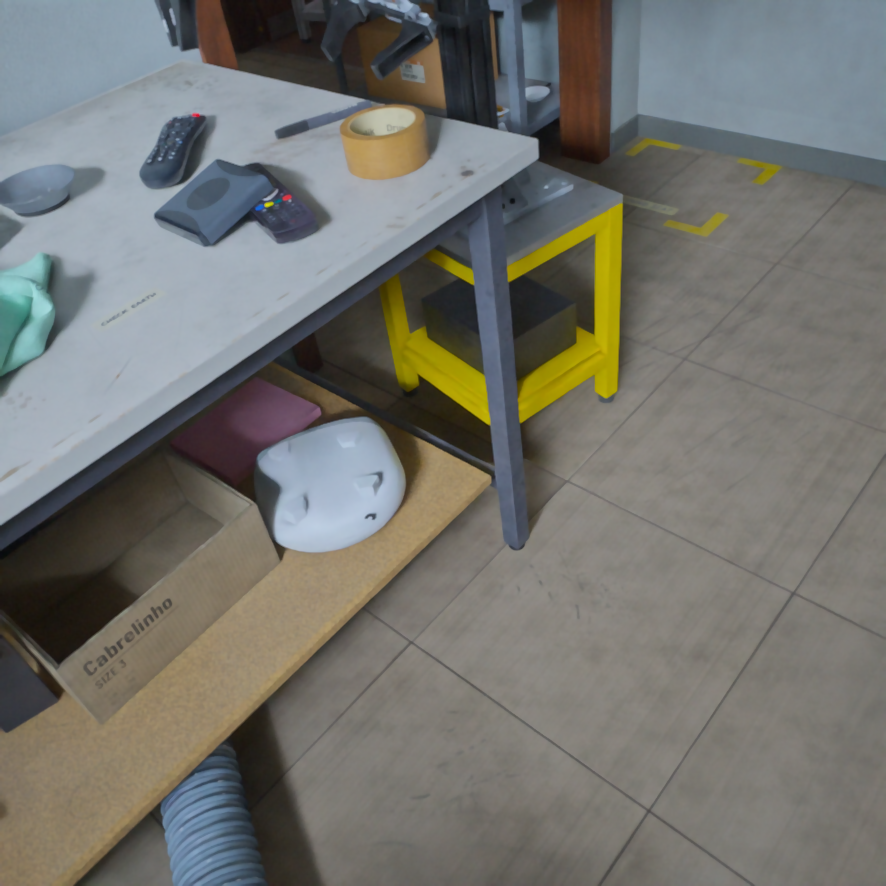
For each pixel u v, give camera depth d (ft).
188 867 3.453
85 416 2.310
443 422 5.807
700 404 5.612
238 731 4.263
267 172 3.171
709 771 3.813
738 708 4.016
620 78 8.109
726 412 5.524
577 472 5.294
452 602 4.681
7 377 2.501
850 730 3.870
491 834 3.730
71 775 3.528
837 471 5.029
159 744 3.582
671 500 5.026
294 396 5.129
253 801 3.982
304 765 4.082
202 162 3.500
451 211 3.027
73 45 4.193
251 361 2.739
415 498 4.457
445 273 7.228
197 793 3.654
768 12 7.173
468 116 4.369
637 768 3.866
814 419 5.374
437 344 5.654
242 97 4.014
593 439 5.494
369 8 3.689
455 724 4.140
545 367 5.326
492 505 5.180
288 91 3.994
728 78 7.751
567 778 3.872
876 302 6.178
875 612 4.301
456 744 4.062
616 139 8.421
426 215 2.932
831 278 6.473
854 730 3.867
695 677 4.163
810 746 3.839
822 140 7.510
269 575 4.194
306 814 3.903
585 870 3.572
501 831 3.735
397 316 5.551
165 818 3.668
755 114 7.782
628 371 5.957
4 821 3.415
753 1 7.202
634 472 5.231
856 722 3.894
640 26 8.018
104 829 3.337
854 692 4.001
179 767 3.493
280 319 2.601
